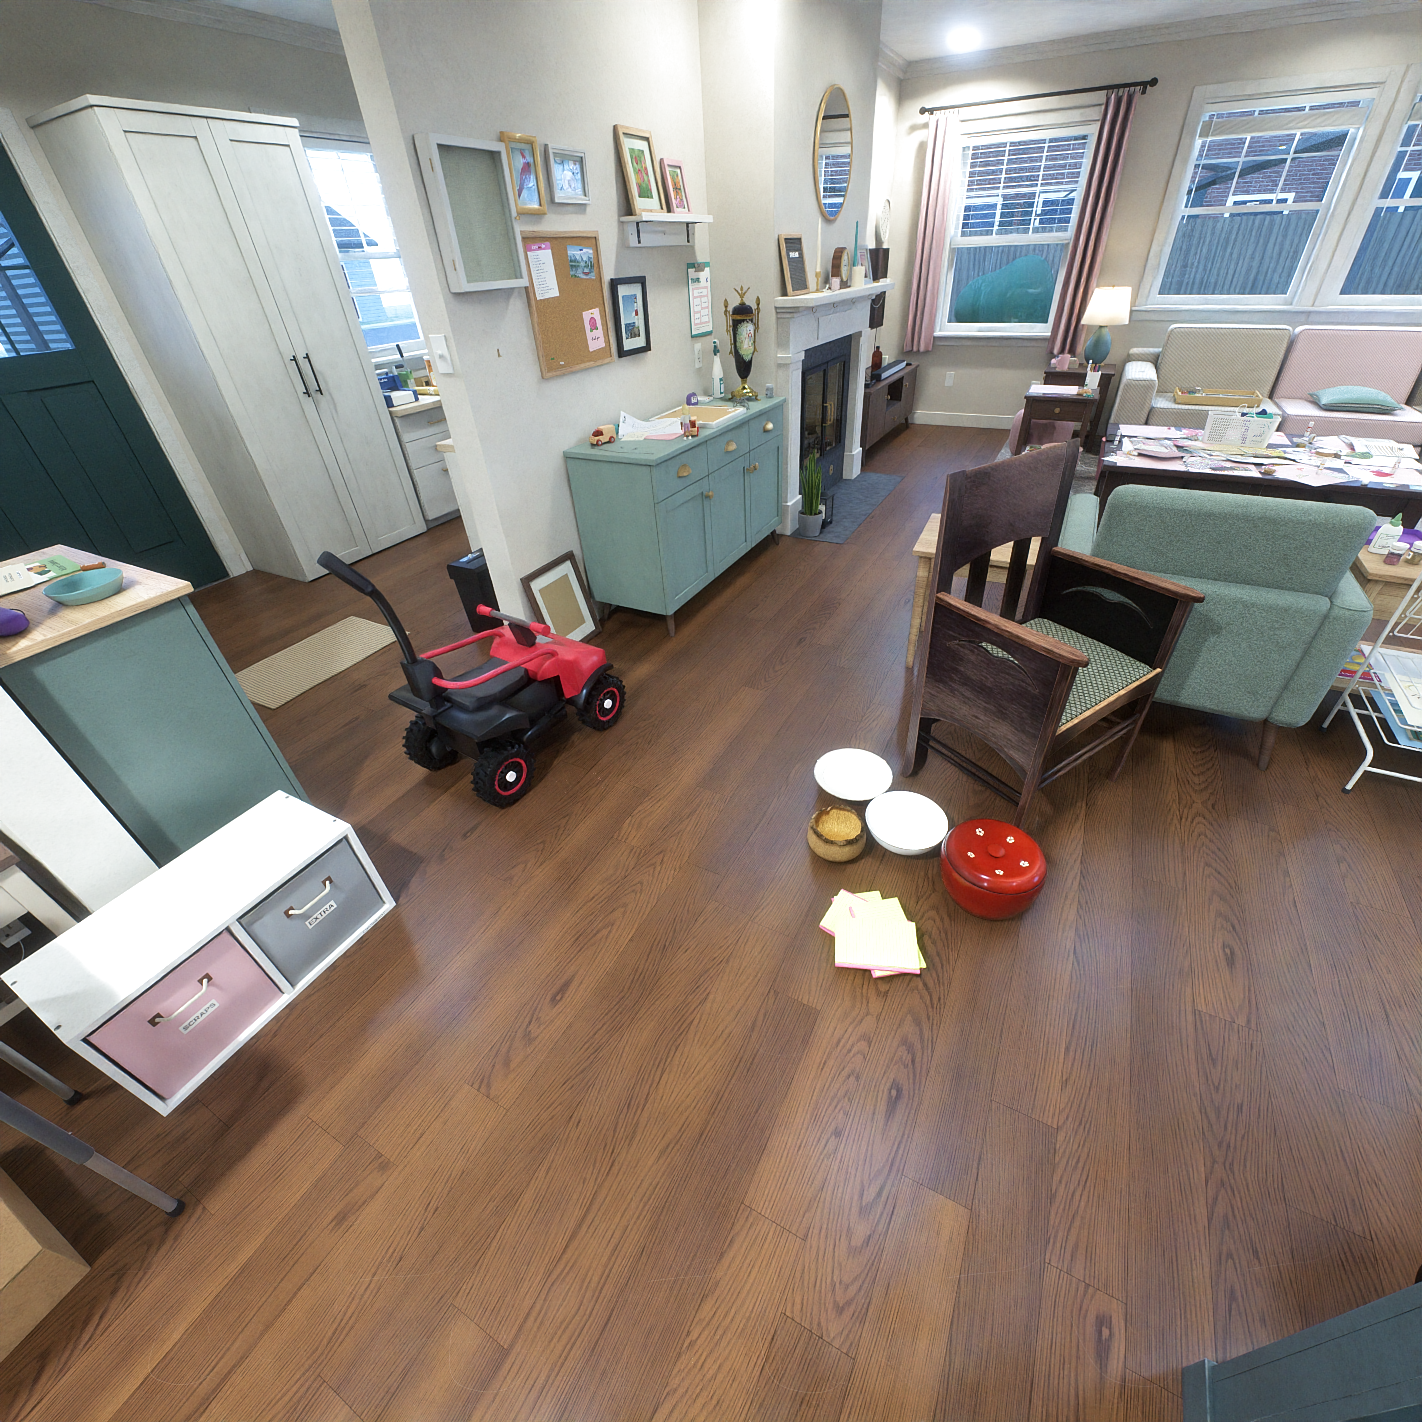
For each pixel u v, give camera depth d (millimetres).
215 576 3678
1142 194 4569
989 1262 1066
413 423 3929
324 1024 1465
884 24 3885
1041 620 1973
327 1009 1495
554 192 2209
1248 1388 797
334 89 3579
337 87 3590
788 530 3845
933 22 3886
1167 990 1438
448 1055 1396
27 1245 1031
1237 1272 1035
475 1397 960
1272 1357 771
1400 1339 600
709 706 2436
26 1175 1228
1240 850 1753
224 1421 946
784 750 2202
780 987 1492
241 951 1390
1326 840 1766
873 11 3335
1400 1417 586
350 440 3624
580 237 2375
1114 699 1643
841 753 2092
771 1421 927
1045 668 1471
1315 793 1915
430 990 1525
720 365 3301
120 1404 962
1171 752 2099
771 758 2170
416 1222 1148
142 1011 1236
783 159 2889
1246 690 1882
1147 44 4158
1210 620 1827
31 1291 1024
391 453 3864
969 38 4205
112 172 2540
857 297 3799
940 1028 1396
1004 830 1635
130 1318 1047
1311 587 1697
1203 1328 983
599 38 2234
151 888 1409
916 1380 955
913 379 5687
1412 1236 1057
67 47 2647
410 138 1751
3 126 2541
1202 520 1710
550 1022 1448
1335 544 1607
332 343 3406
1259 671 1838
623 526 2648
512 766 1998
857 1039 1385
